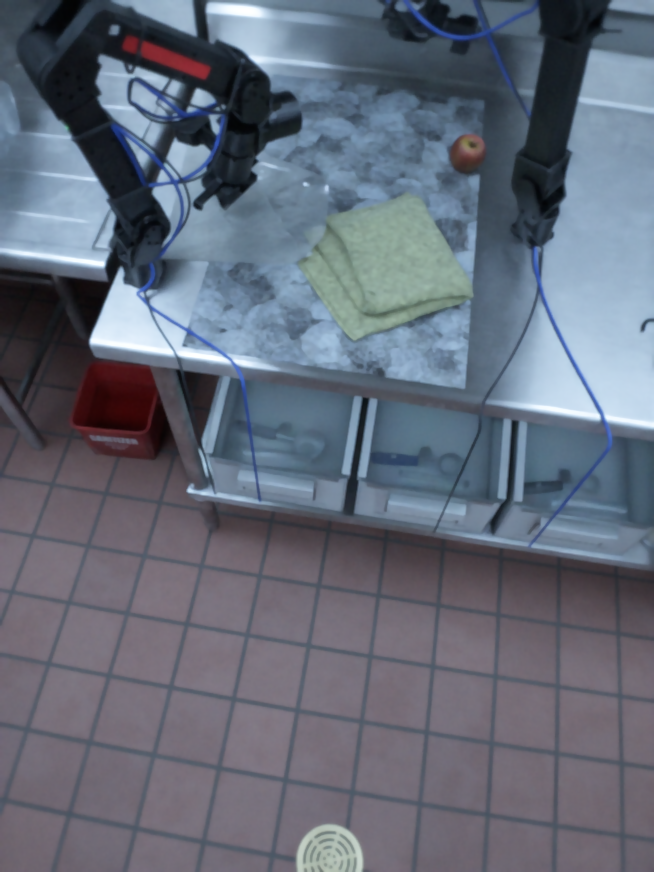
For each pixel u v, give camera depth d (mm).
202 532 1810
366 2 1256
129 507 1839
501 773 1543
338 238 1094
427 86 1330
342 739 1572
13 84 1311
